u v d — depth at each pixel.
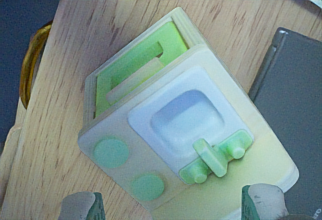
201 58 0.203
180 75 0.205
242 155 0.217
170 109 0.224
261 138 0.228
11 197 0.341
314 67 0.298
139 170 0.228
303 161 0.336
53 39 0.286
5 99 1.099
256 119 0.223
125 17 0.285
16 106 1.113
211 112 0.228
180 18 0.263
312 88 0.306
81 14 0.280
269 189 0.134
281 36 0.293
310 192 0.354
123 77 0.276
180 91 0.206
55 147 0.324
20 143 0.320
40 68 0.296
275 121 0.315
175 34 0.255
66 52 0.291
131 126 0.211
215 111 0.226
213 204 0.215
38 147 0.322
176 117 0.226
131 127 0.212
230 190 0.215
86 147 0.218
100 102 0.251
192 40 0.227
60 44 0.288
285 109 0.311
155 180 0.229
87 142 0.216
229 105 0.213
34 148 0.322
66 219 0.127
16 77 1.076
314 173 0.344
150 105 0.207
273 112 0.311
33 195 0.342
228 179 0.222
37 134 0.317
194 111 0.226
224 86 0.212
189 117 0.228
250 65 0.314
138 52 0.273
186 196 0.233
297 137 0.324
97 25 0.285
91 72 0.300
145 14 0.286
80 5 0.277
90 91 0.271
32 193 0.341
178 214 0.226
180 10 0.275
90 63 0.297
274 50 0.297
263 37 0.305
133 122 0.210
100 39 0.290
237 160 0.228
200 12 0.290
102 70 0.290
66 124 0.316
